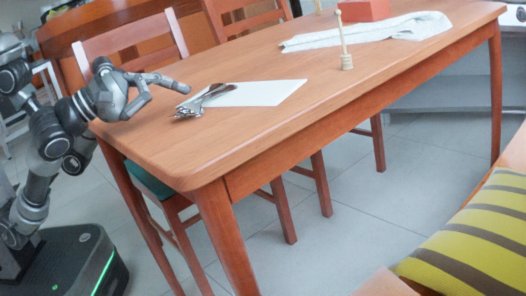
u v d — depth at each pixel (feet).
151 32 4.541
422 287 1.981
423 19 2.998
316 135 2.134
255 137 1.697
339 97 1.969
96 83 2.009
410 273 1.890
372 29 2.995
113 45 4.309
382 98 2.444
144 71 10.790
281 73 2.488
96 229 4.418
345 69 2.253
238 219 5.485
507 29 4.940
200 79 2.855
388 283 1.383
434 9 3.534
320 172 4.736
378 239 4.447
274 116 1.849
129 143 1.995
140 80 2.094
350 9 3.587
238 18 12.711
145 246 5.363
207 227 1.848
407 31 2.723
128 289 4.586
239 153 1.657
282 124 1.773
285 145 2.008
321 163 4.714
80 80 10.796
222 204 1.792
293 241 4.719
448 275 1.722
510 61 6.652
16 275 3.692
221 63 3.180
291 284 4.146
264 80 2.431
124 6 9.816
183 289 4.421
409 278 1.890
